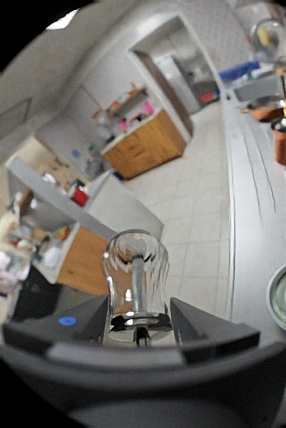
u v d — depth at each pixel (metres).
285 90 0.258
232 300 0.201
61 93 1.950
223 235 1.299
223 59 1.451
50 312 1.925
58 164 5.651
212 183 1.766
